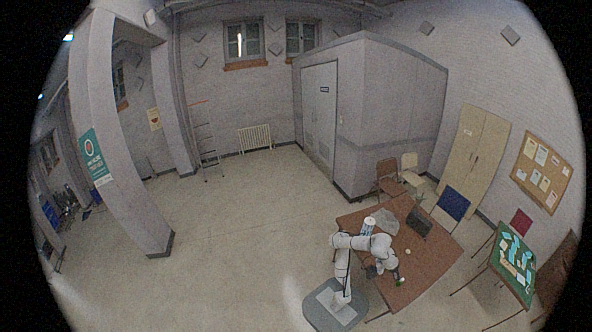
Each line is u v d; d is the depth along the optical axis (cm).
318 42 347.4
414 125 213.8
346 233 86.2
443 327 73.2
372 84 154.9
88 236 113.1
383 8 224.0
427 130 233.8
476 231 159.9
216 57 267.5
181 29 185.4
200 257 162.3
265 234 200.6
